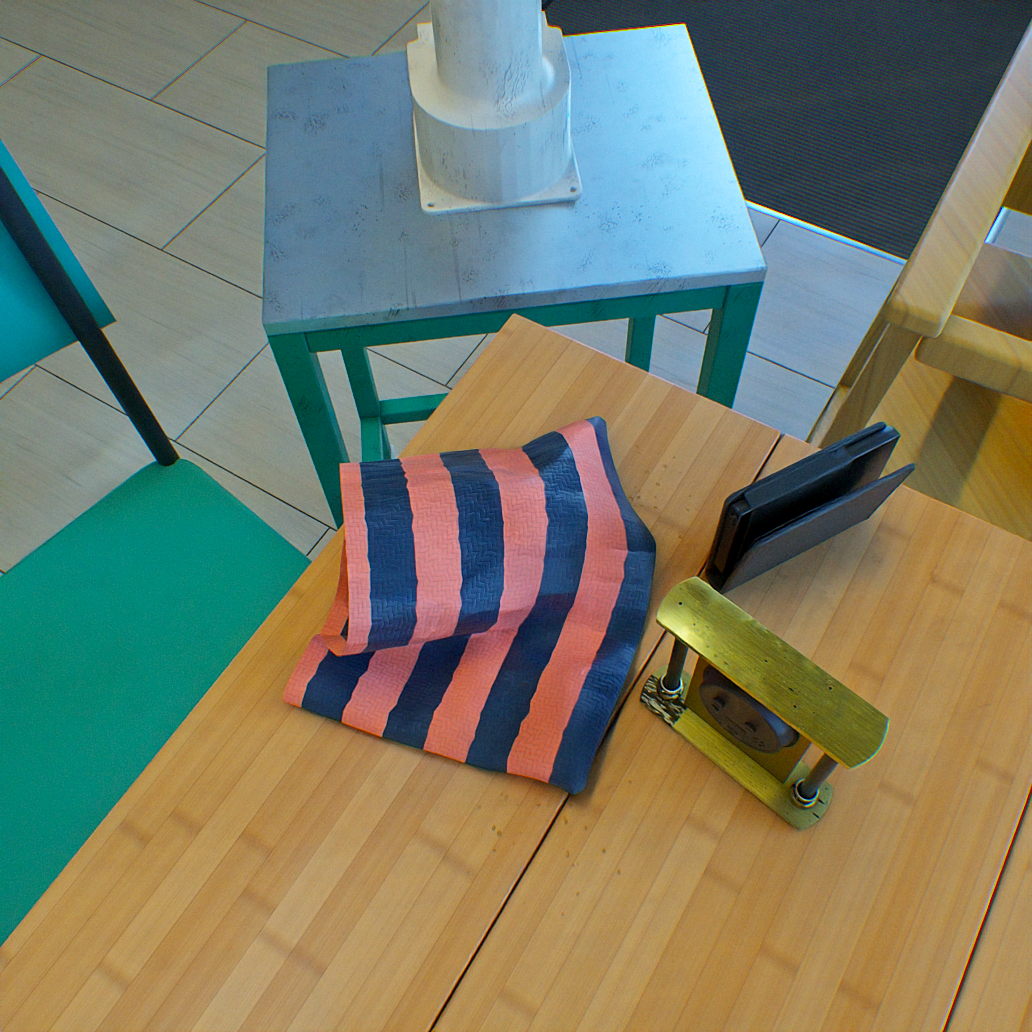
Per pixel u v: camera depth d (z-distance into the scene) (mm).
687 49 898
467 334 785
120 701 854
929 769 515
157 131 1947
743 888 489
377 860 502
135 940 486
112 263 1766
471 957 478
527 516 528
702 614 450
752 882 490
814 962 471
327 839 508
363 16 2118
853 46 2008
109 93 2014
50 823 802
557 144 780
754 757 513
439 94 756
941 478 864
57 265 785
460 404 647
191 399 1602
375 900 492
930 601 564
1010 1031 453
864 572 575
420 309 754
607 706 524
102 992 475
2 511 1505
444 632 523
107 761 827
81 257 1776
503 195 789
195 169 1886
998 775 512
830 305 1657
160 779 527
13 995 475
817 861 494
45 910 495
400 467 565
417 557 511
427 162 798
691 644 443
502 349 670
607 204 799
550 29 797
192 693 855
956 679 540
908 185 1797
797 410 1549
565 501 537
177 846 509
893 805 507
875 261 1704
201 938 486
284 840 508
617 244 776
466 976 473
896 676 542
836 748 417
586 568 542
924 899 483
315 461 905
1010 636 551
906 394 912
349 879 497
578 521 537
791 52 2005
